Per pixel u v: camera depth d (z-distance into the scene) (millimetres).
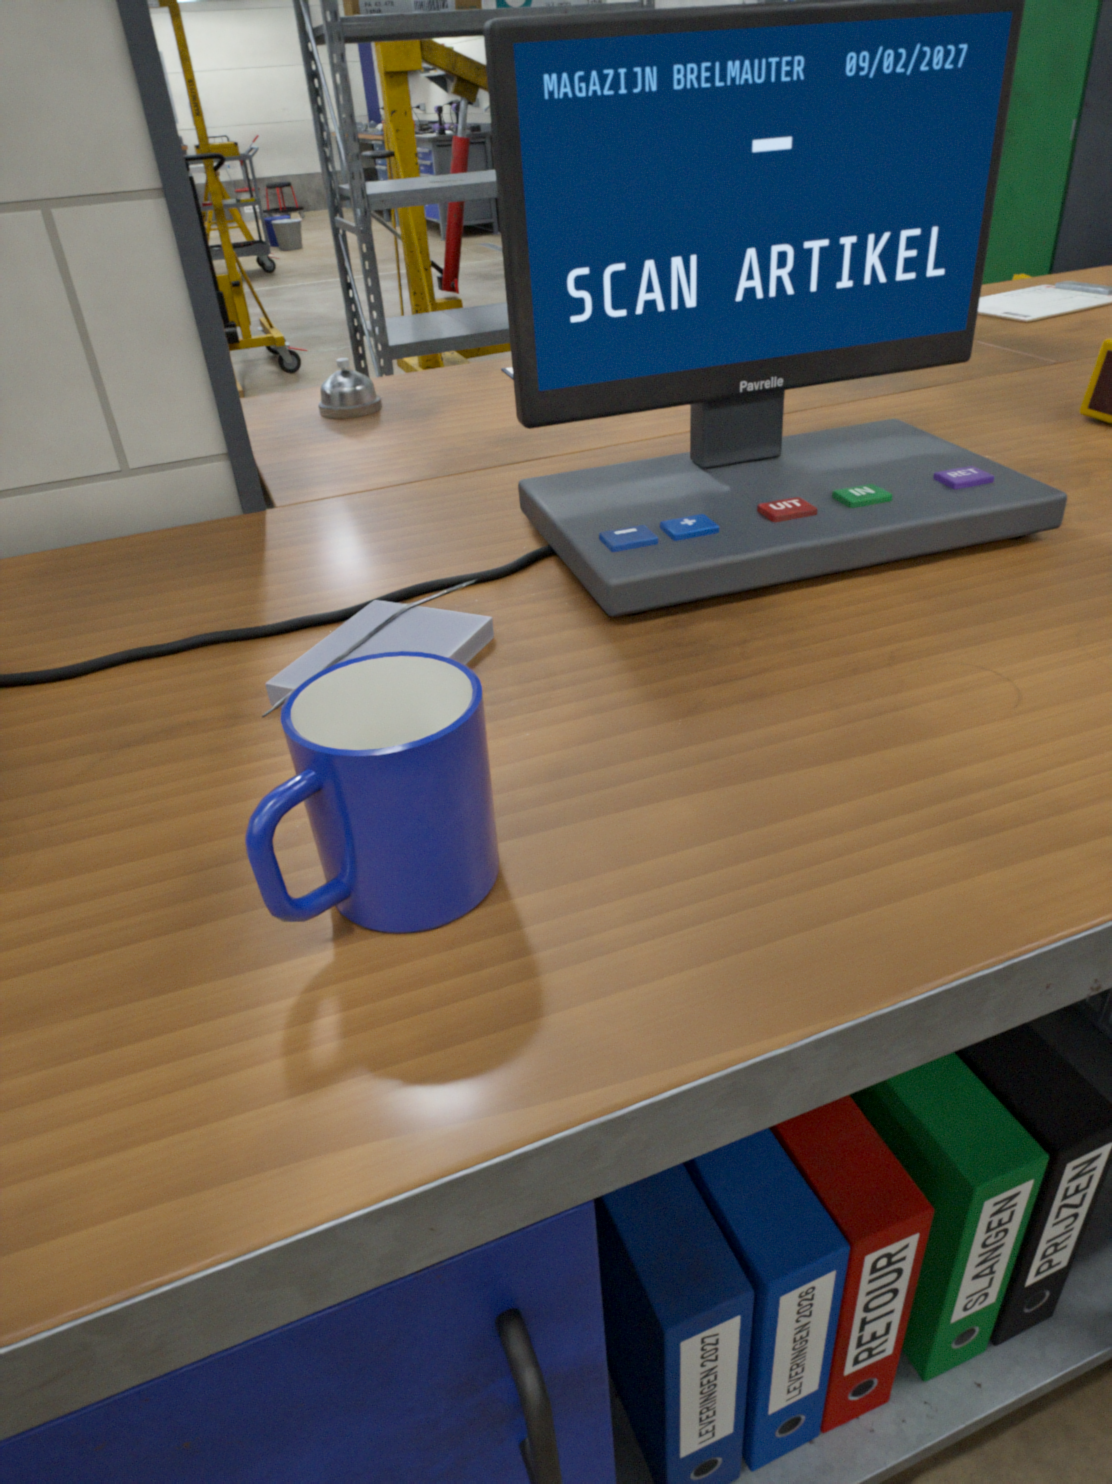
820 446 835
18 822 519
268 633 677
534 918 435
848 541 678
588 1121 351
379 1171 338
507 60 598
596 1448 540
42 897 468
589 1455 541
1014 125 3662
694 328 714
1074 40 3358
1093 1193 899
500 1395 474
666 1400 785
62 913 457
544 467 947
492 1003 396
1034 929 412
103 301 777
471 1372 454
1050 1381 974
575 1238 431
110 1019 402
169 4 4624
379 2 3103
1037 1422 1098
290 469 990
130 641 689
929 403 1044
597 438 1013
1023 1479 1055
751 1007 387
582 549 684
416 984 407
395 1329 415
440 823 404
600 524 719
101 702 620
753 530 692
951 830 467
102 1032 396
